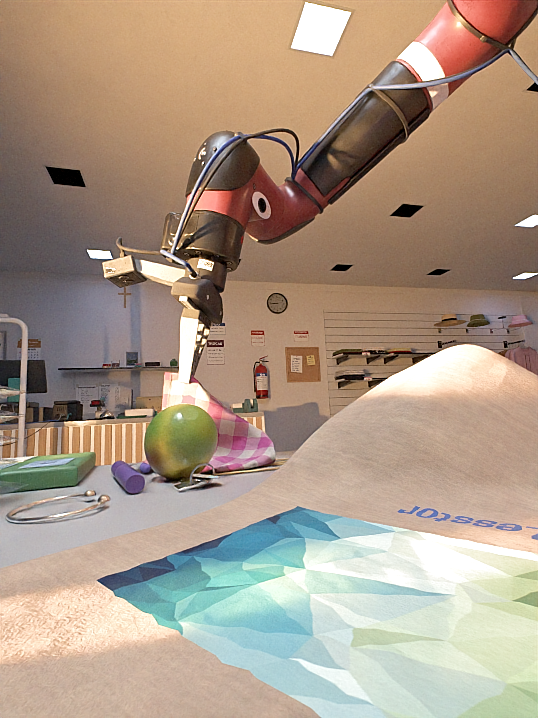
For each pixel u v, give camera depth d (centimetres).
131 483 33.9
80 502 31.8
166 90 201.9
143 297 456.8
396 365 524.9
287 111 218.7
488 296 579.9
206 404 51.2
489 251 433.8
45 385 271.2
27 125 222.4
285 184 64.6
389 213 337.2
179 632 11.5
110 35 173.4
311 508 23.8
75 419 263.7
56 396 420.6
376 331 524.4
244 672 9.5
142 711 8.7
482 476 23.5
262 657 9.9
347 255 423.6
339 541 17.8
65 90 200.3
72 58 183.4
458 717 7.7
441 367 27.8
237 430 51.4
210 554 17.7
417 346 536.8
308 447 30.4
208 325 54.6
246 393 471.5
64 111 213.3
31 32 171.5
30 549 20.7
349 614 11.5
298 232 363.8
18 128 224.5
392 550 16.5
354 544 17.3
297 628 11.0
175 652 10.6
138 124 223.7
